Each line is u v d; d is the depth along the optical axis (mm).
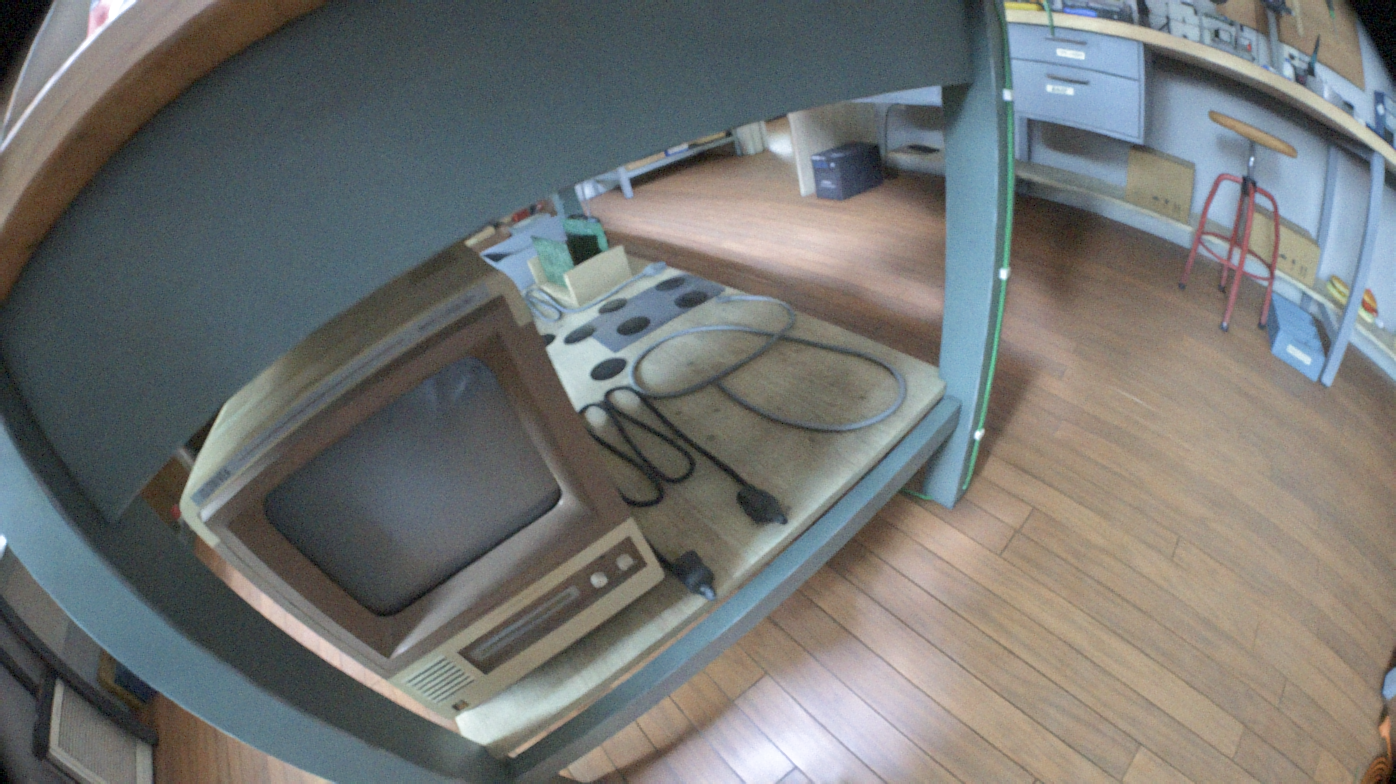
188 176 84
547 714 377
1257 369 645
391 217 145
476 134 150
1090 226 1329
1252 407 589
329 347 231
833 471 518
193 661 121
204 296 107
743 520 498
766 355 707
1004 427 791
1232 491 504
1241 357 692
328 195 126
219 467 170
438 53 124
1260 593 360
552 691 395
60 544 61
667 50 175
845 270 1366
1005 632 532
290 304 133
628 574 397
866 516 516
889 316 1137
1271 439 516
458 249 301
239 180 100
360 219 138
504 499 318
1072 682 443
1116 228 1290
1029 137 1449
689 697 588
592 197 2950
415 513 277
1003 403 834
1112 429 706
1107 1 607
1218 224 910
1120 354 836
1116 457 662
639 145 192
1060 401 795
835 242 1535
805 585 677
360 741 203
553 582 351
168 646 110
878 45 240
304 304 136
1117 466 648
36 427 53
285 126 103
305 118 106
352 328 242
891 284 1252
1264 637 311
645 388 715
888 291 1227
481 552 328
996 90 311
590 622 388
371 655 275
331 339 242
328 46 97
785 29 200
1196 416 646
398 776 232
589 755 545
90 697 322
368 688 255
